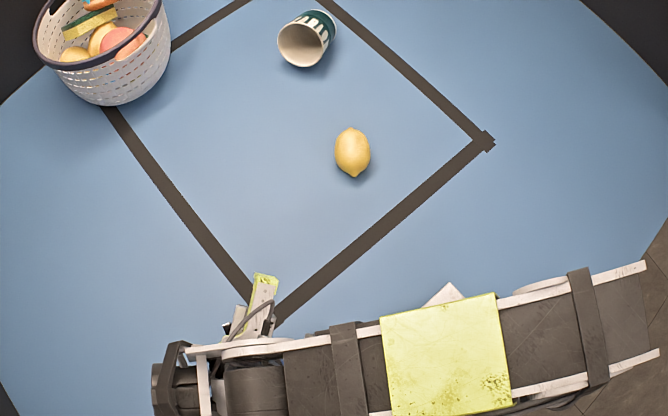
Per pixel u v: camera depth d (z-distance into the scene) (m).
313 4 0.950
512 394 0.286
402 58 0.904
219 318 0.742
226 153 0.836
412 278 0.764
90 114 0.865
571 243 0.783
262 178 0.820
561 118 0.865
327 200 0.808
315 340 0.349
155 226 0.791
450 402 0.299
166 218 0.796
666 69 0.877
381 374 0.326
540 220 0.797
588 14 0.962
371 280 0.763
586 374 0.270
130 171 0.825
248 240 0.784
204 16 0.941
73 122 0.860
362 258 0.775
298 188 0.815
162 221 0.794
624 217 0.799
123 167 0.828
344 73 0.892
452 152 0.838
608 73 0.906
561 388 0.271
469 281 0.763
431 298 0.741
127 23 0.907
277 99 0.872
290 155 0.835
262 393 0.350
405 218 0.798
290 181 0.819
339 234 0.788
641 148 0.848
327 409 0.333
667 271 1.645
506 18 0.945
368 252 0.779
